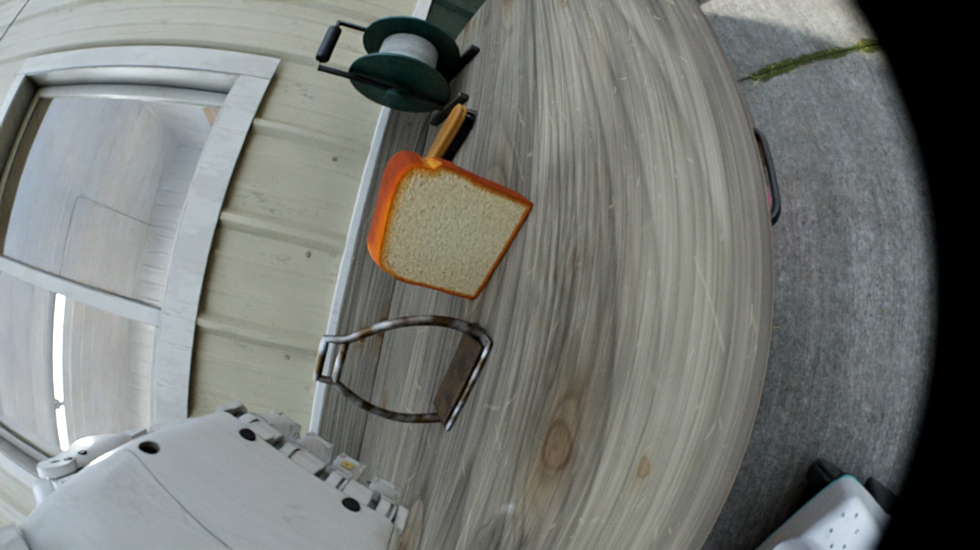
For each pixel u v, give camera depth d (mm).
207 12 515
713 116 97
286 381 631
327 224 654
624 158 168
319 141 628
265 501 60
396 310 596
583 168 207
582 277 197
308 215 640
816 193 244
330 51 444
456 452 293
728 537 302
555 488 167
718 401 87
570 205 218
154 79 521
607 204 182
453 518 261
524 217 270
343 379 612
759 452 333
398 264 291
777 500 219
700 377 101
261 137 599
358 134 669
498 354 273
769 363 381
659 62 128
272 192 611
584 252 198
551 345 213
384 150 629
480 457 255
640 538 96
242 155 586
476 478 250
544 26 266
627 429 134
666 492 96
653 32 126
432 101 514
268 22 577
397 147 638
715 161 100
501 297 288
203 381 571
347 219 667
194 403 563
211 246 574
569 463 165
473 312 331
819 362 229
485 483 237
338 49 643
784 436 277
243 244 598
